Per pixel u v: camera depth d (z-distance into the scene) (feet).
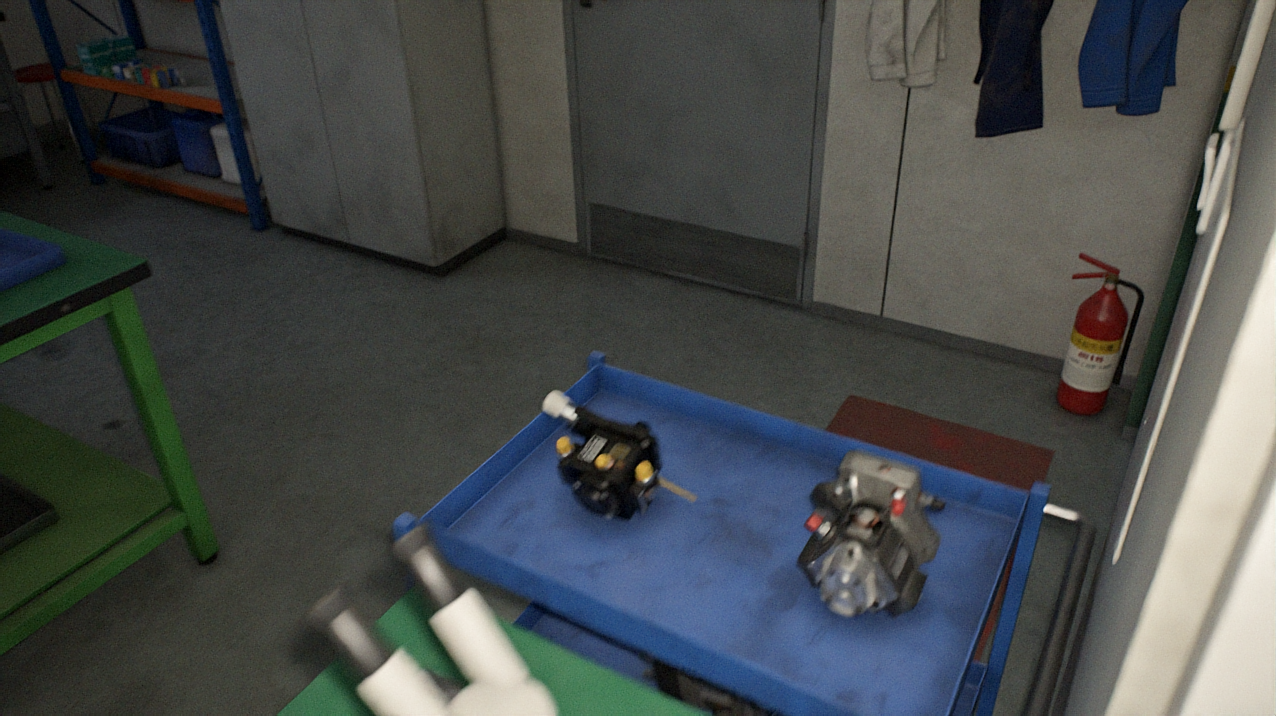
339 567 7.726
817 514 3.906
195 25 14.425
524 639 3.591
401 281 12.046
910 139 9.571
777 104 10.140
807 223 10.648
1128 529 2.474
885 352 10.327
